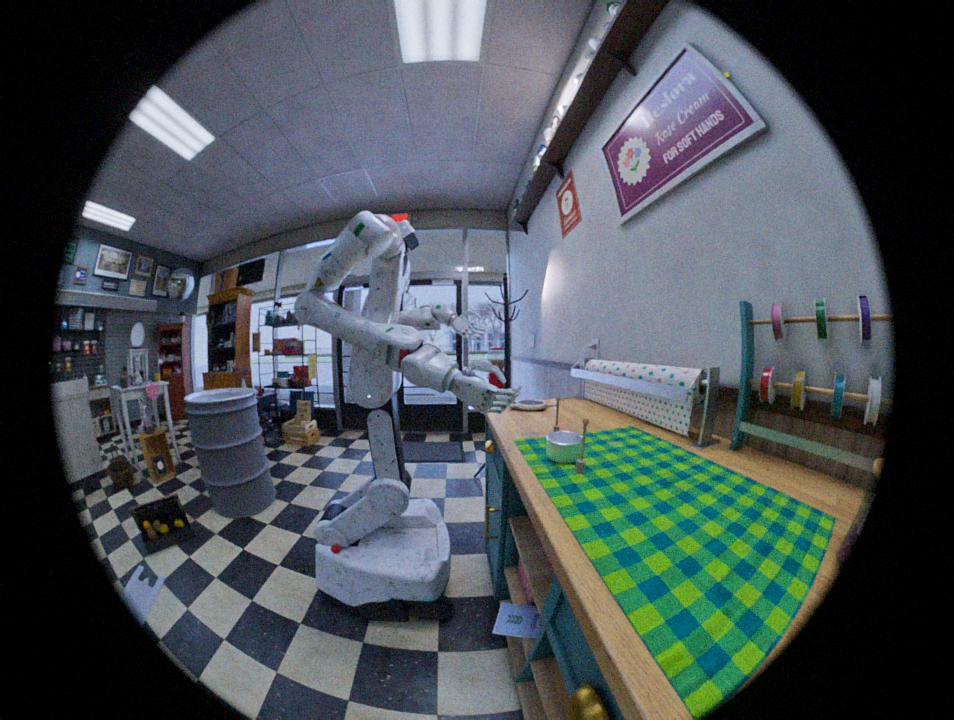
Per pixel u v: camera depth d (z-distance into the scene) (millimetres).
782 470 165
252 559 652
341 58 528
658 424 560
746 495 177
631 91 418
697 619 58
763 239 230
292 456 2059
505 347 1819
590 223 1090
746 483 203
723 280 401
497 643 506
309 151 1418
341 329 545
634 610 106
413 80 913
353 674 269
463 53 689
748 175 192
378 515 719
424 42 560
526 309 2457
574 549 215
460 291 3153
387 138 1545
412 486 1822
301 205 2304
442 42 577
